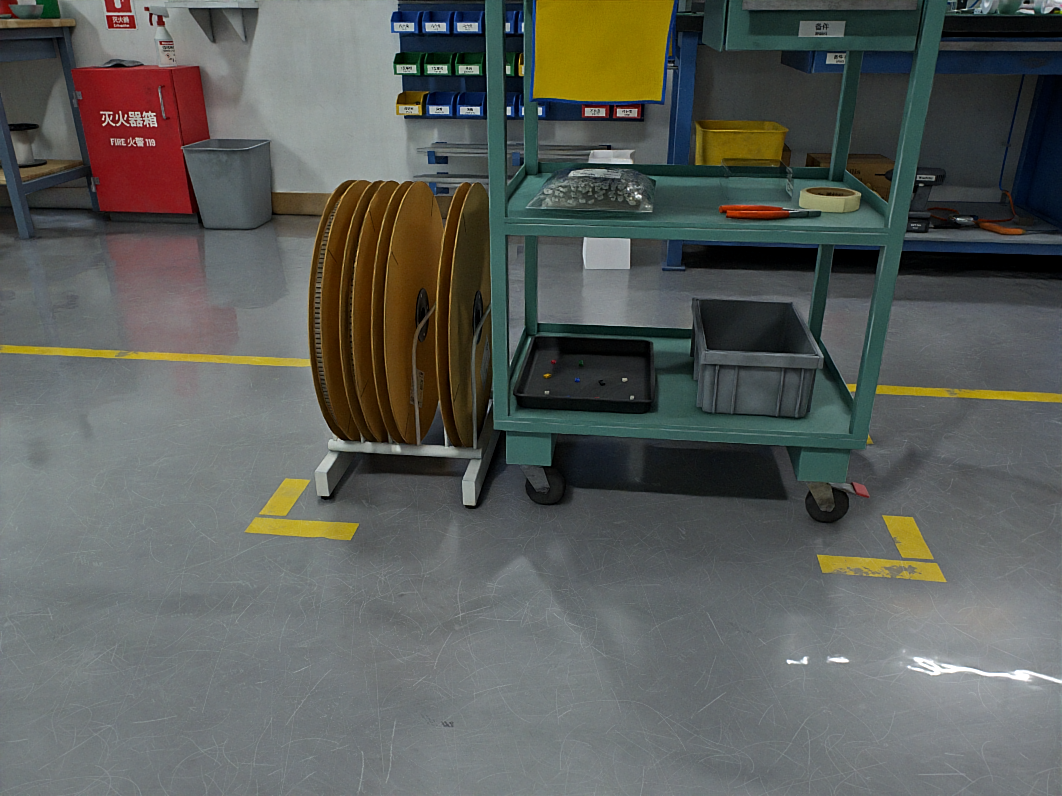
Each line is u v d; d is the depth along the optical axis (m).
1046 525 1.511
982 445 1.790
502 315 1.384
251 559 1.418
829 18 1.150
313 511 1.554
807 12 1.151
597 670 1.179
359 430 1.538
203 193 3.498
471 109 3.357
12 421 1.895
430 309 1.650
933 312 2.580
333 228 1.443
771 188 1.576
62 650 1.216
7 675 1.170
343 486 1.636
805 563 1.407
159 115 3.442
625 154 3.043
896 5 1.110
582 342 1.750
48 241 3.377
